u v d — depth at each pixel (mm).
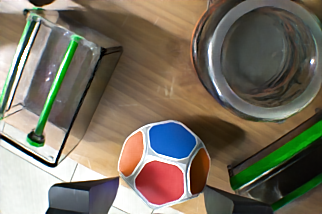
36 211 1223
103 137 312
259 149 298
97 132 311
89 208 199
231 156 302
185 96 293
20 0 288
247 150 299
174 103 296
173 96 295
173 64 288
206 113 295
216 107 293
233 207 193
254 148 298
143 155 241
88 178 1156
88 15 285
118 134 309
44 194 1197
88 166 321
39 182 1187
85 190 196
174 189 241
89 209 199
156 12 279
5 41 300
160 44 285
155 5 277
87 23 287
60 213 195
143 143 247
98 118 308
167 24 280
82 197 197
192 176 244
